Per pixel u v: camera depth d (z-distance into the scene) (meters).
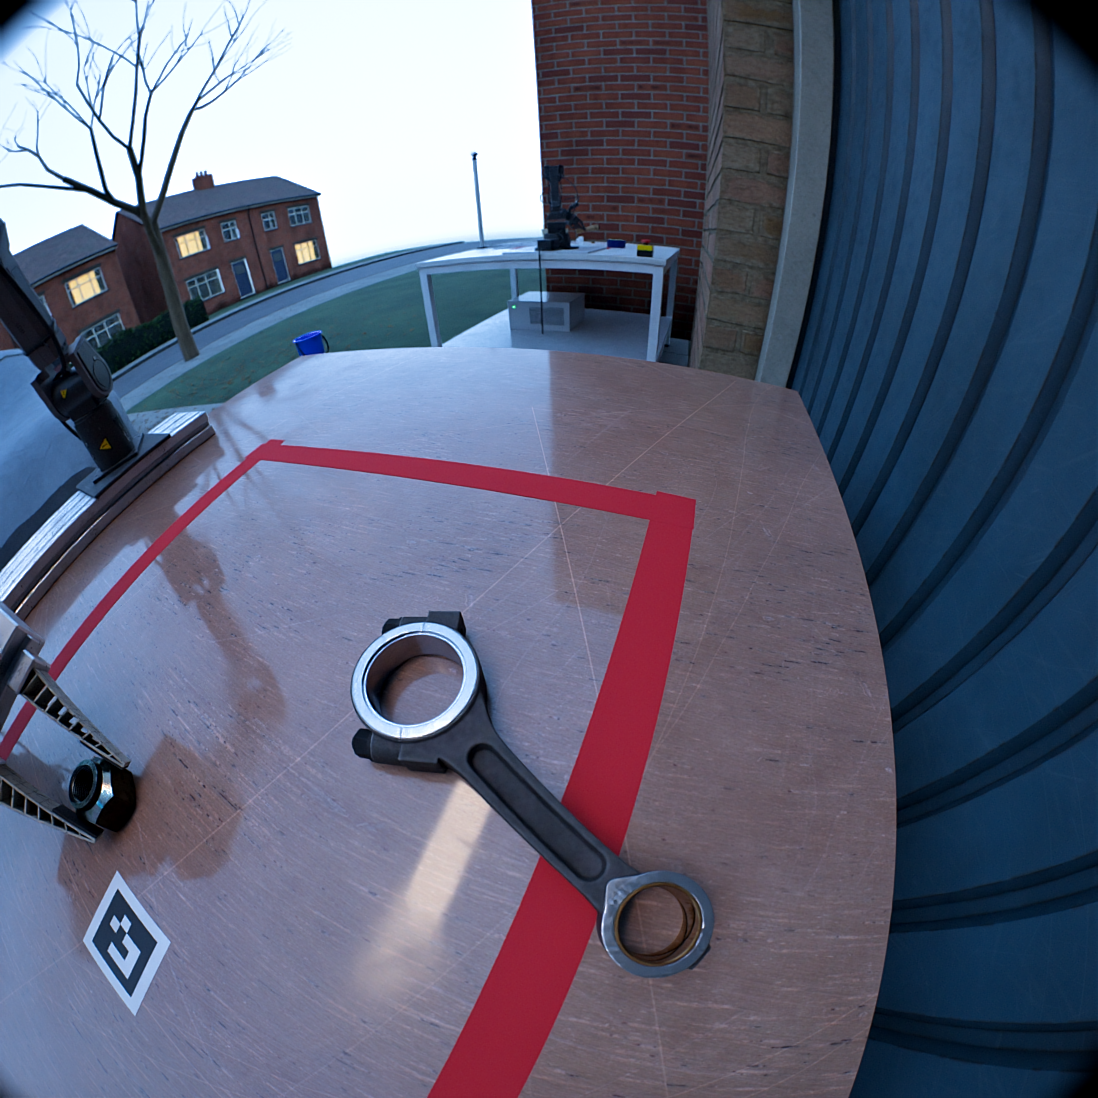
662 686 0.203
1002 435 0.183
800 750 0.170
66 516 0.316
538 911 0.133
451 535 0.291
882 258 0.345
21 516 0.703
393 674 0.216
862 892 0.115
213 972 0.097
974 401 0.222
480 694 0.185
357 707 0.178
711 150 0.870
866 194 0.342
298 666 0.220
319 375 0.596
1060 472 0.124
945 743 0.207
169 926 0.107
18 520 0.692
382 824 0.160
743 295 0.758
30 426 0.779
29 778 0.139
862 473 0.449
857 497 0.459
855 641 0.208
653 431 0.383
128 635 0.237
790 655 0.208
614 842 0.152
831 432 0.567
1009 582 0.174
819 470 0.335
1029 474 0.155
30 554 0.271
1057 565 0.131
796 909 0.118
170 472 0.424
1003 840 0.113
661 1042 0.088
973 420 0.220
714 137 0.725
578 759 0.180
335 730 0.193
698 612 0.234
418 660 0.222
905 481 0.339
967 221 0.162
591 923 0.128
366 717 0.175
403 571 0.270
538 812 0.152
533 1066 0.085
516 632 0.232
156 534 0.328
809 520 0.286
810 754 0.167
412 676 0.215
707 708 0.192
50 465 0.804
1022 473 0.169
